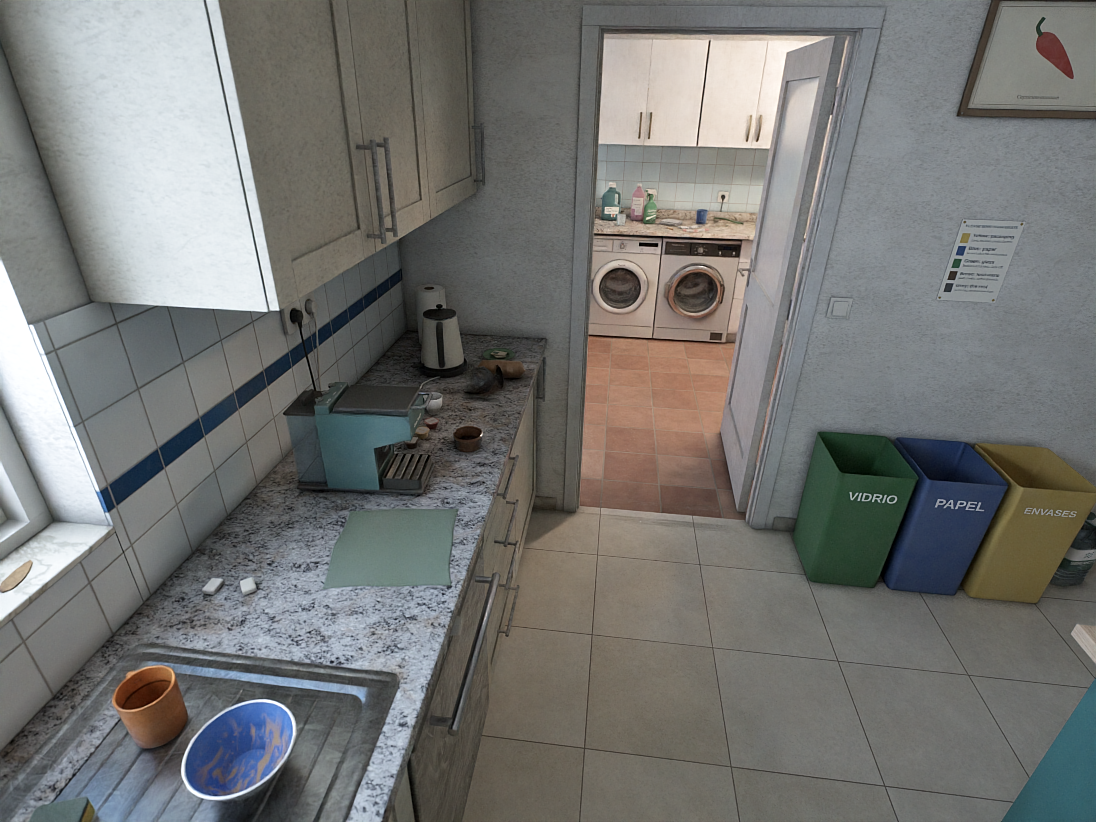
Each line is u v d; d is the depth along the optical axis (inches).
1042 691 81.78
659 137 179.59
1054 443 97.64
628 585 98.17
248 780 34.45
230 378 55.08
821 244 87.44
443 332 82.52
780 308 96.93
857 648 87.66
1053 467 95.45
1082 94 75.76
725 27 76.98
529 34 79.97
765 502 108.96
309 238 42.42
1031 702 80.23
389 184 51.97
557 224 90.94
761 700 79.72
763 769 71.46
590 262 94.11
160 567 47.92
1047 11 72.40
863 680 82.80
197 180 35.42
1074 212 82.03
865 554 95.53
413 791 43.92
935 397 96.44
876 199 84.18
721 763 72.01
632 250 186.44
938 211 83.96
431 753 47.01
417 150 62.80
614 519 113.56
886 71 77.18
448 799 54.40
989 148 79.75
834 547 95.60
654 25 77.55
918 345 92.92
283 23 37.39
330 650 42.82
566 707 78.25
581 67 80.69
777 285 99.27
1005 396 95.01
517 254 93.78
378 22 51.32
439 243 94.44
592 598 95.45
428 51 64.49
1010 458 98.54
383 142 54.21
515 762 71.64
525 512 102.04
